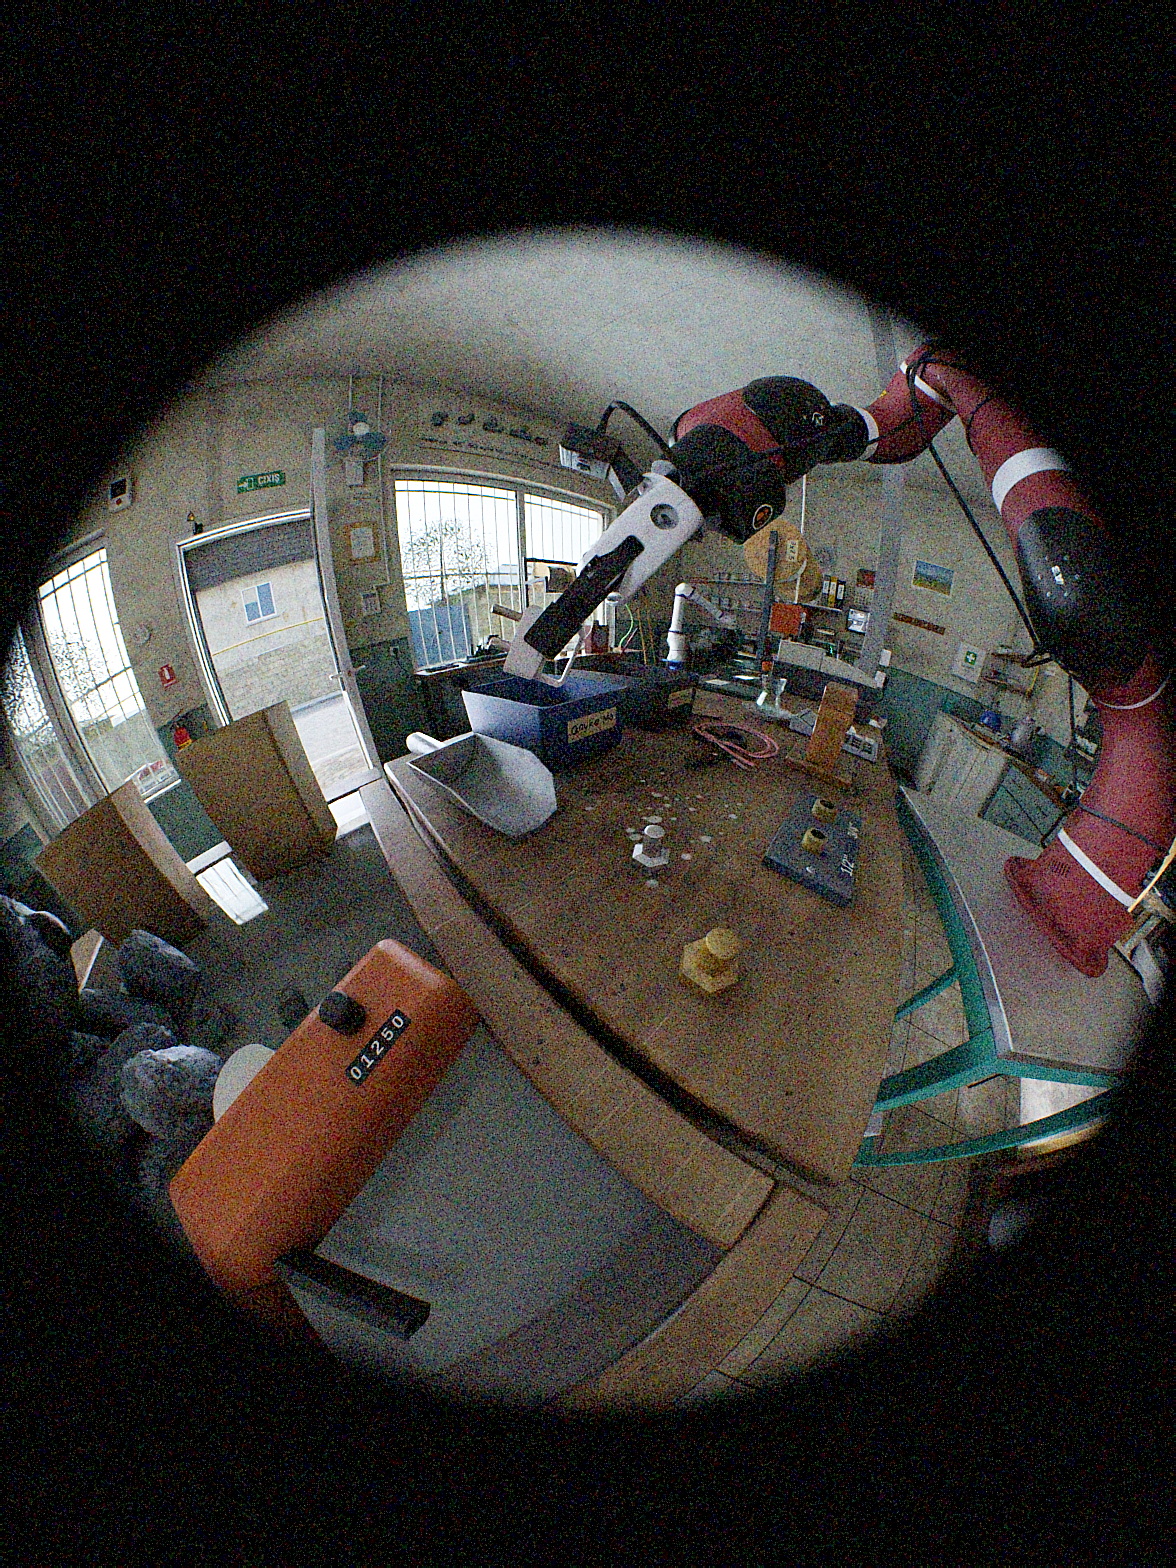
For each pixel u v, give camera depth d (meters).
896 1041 0.649
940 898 0.210
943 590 1.346
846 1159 0.062
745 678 0.851
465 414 0.984
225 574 0.808
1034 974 0.084
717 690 0.736
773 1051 0.116
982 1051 0.082
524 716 0.318
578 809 0.296
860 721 0.613
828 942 0.163
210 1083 0.054
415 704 2.041
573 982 0.158
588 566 0.174
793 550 0.853
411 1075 0.087
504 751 0.317
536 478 1.644
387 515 1.195
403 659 1.817
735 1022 0.132
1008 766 0.928
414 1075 0.088
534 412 1.220
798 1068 0.106
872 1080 0.088
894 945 0.150
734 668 0.884
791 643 0.776
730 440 0.106
